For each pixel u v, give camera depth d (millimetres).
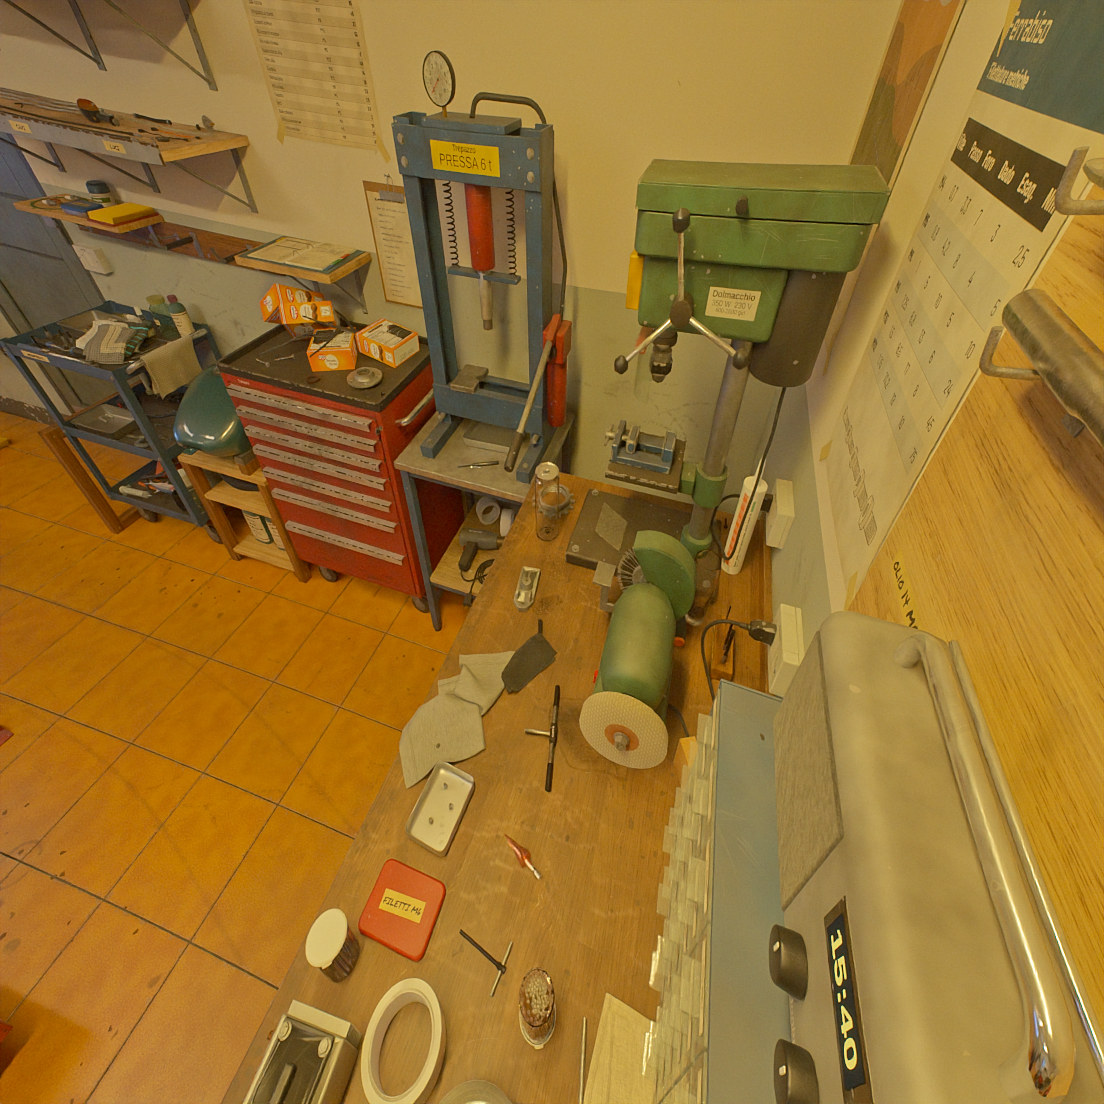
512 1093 647
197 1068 1364
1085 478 317
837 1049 260
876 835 270
